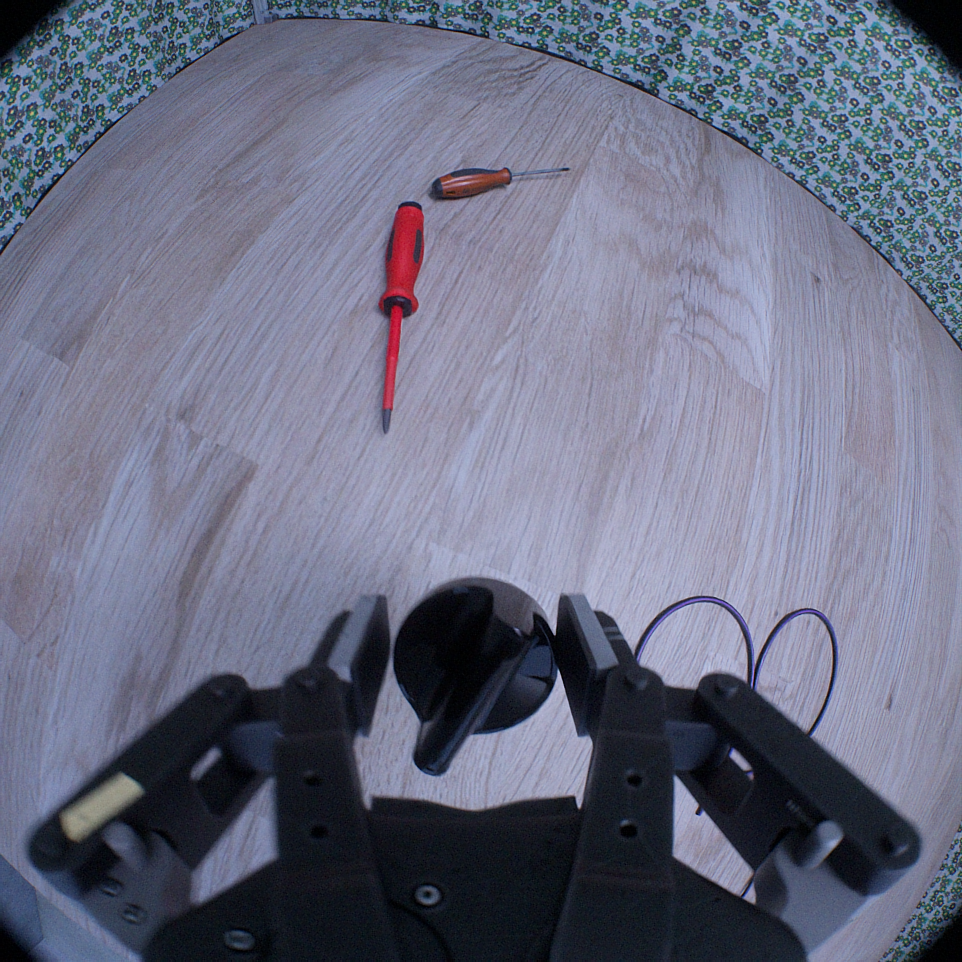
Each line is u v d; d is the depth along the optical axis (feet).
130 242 0.981
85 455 0.857
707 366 1.113
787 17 0.684
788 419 1.125
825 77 0.850
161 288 0.965
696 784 0.228
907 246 1.341
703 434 1.068
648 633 0.937
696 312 1.148
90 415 0.877
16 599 0.750
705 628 0.972
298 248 1.031
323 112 1.161
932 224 1.106
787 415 1.128
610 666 0.281
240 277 0.997
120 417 0.889
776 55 0.913
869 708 0.992
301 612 0.872
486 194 1.138
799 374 1.170
